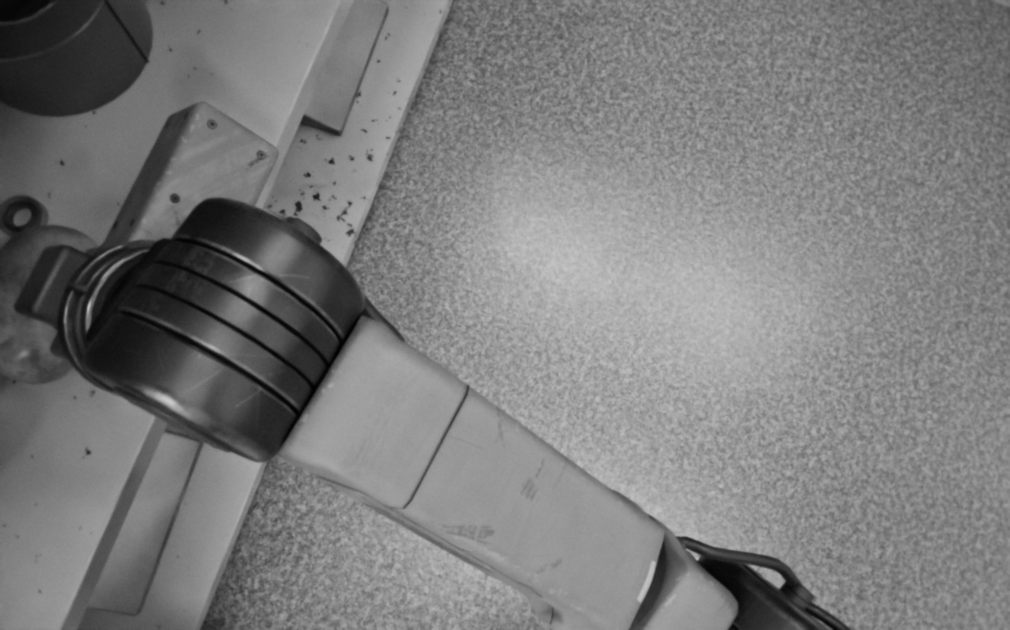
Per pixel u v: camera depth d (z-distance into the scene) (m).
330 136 0.946
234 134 0.340
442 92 1.129
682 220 1.133
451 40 1.149
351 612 0.964
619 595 0.312
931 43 1.255
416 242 1.076
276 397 0.231
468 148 1.116
